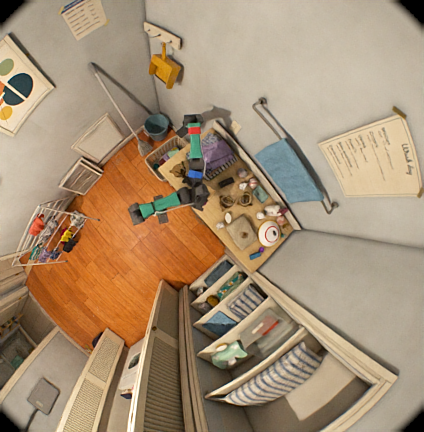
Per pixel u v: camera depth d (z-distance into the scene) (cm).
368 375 16.8
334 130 44.8
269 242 120.7
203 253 207.4
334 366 46.7
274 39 30.6
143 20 44.7
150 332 95.4
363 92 24.0
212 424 33.2
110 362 131.7
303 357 47.6
